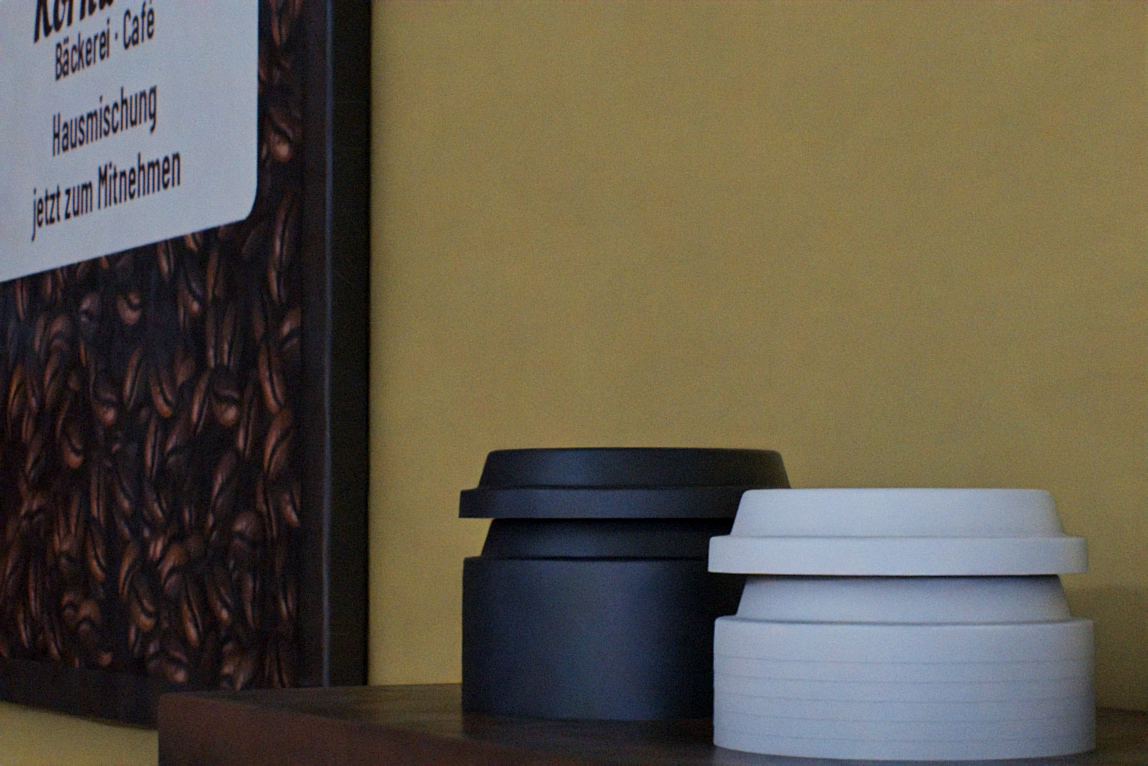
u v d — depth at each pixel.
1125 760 0.539
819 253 0.821
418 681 1.055
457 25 1.040
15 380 1.445
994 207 0.746
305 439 1.106
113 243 1.315
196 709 0.730
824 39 0.821
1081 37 0.716
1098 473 0.705
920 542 0.544
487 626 0.674
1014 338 0.737
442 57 1.051
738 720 0.563
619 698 0.652
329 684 1.084
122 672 1.288
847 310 0.807
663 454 0.665
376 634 1.090
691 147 0.887
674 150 0.897
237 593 1.164
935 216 0.770
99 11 1.341
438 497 1.044
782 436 0.836
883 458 0.789
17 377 1.442
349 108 1.100
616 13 0.933
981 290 0.751
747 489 0.667
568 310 0.957
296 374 1.115
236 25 1.182
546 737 0.597
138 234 1.284
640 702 0.652
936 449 0.767
